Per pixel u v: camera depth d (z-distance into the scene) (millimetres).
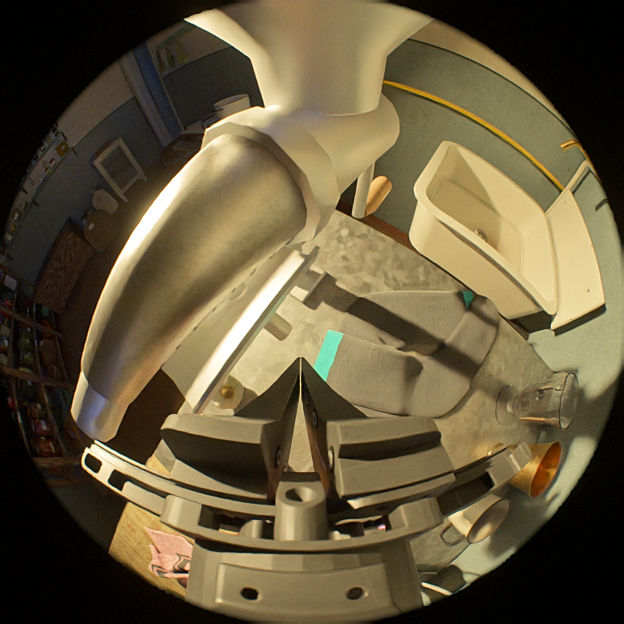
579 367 171
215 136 65
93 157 1079
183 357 118
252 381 290
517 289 345
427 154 708
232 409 278
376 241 349
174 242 57
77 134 626
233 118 54
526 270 455
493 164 509
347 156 80
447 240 416
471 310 284
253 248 75
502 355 270
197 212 58
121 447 930
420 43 216
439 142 613
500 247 515
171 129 1698
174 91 869
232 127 57
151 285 56
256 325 100
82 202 1313
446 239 416
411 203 1027
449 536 164
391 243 347
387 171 942
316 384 91
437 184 601
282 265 129
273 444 57
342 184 91
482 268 396
